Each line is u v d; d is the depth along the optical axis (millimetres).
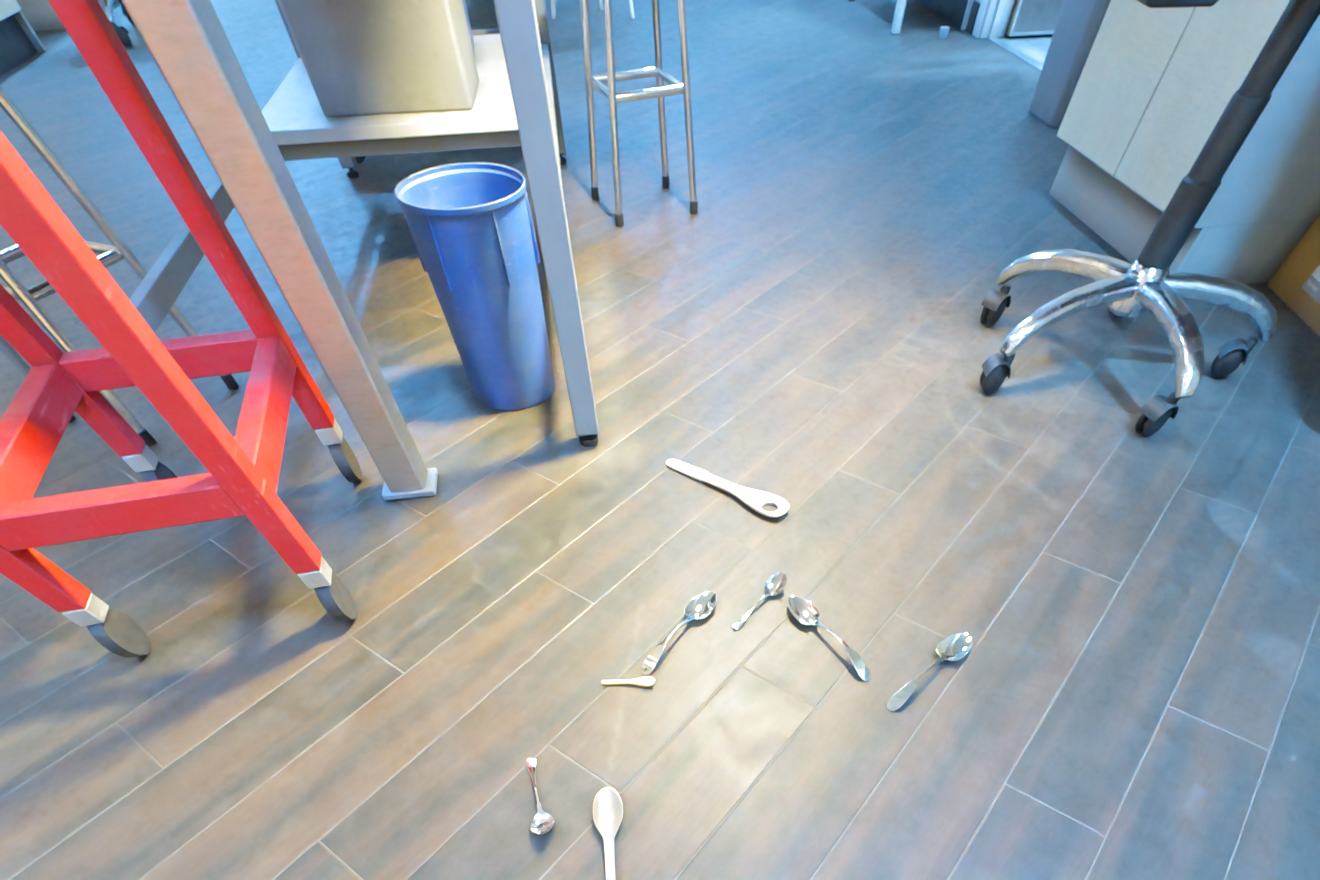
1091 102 1270
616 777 658
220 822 637
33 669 749
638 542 852
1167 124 1115
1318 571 802
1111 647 741
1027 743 672
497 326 901
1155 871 595
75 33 512
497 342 921
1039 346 1108
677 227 1405
